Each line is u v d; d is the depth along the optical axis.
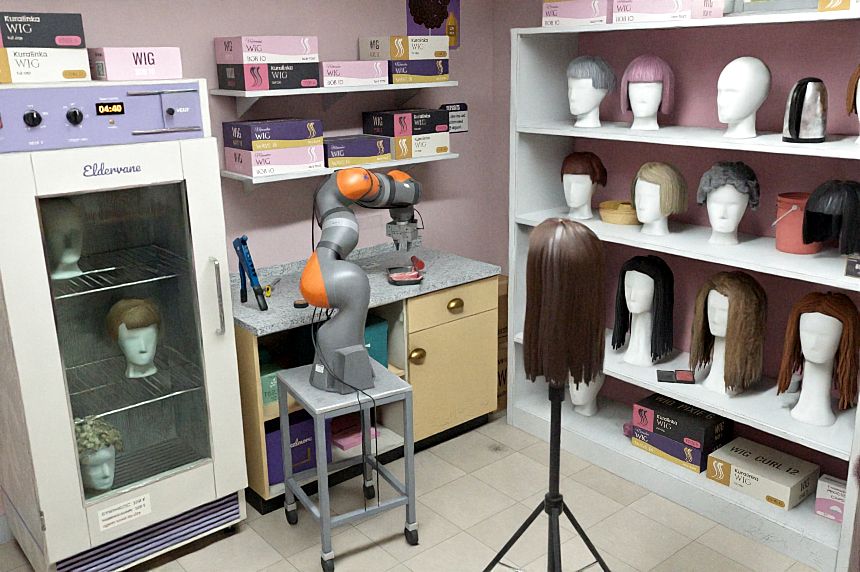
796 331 2.887
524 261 3.776
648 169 3.156
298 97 3.518
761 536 2.977
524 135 3.603
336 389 2.794
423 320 3.475
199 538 3.079
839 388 2.799
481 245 4.431
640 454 3.418
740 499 3.072
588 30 3.135
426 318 3.484
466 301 3.621
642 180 3.162
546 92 3.638
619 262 3.761
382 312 3.544
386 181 3.167
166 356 3.159
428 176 4.085
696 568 2.849
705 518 3.146
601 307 2.125
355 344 2.812
